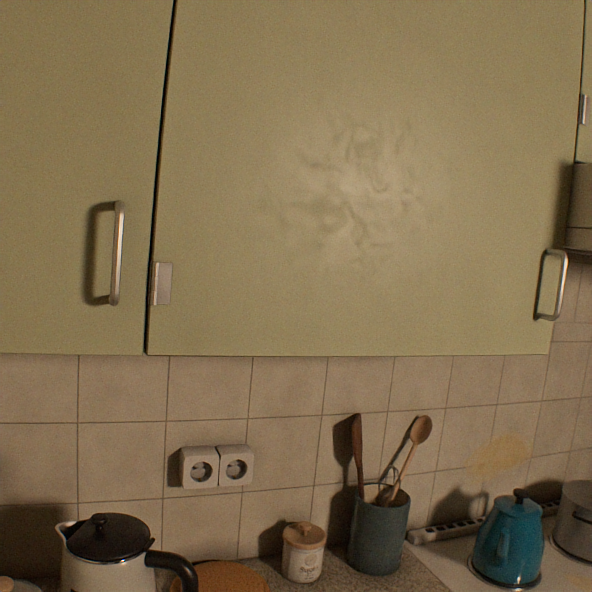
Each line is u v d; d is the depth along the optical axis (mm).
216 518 981
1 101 475
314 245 622
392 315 676
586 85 752
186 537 964
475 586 991
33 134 491
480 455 1211
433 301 697
